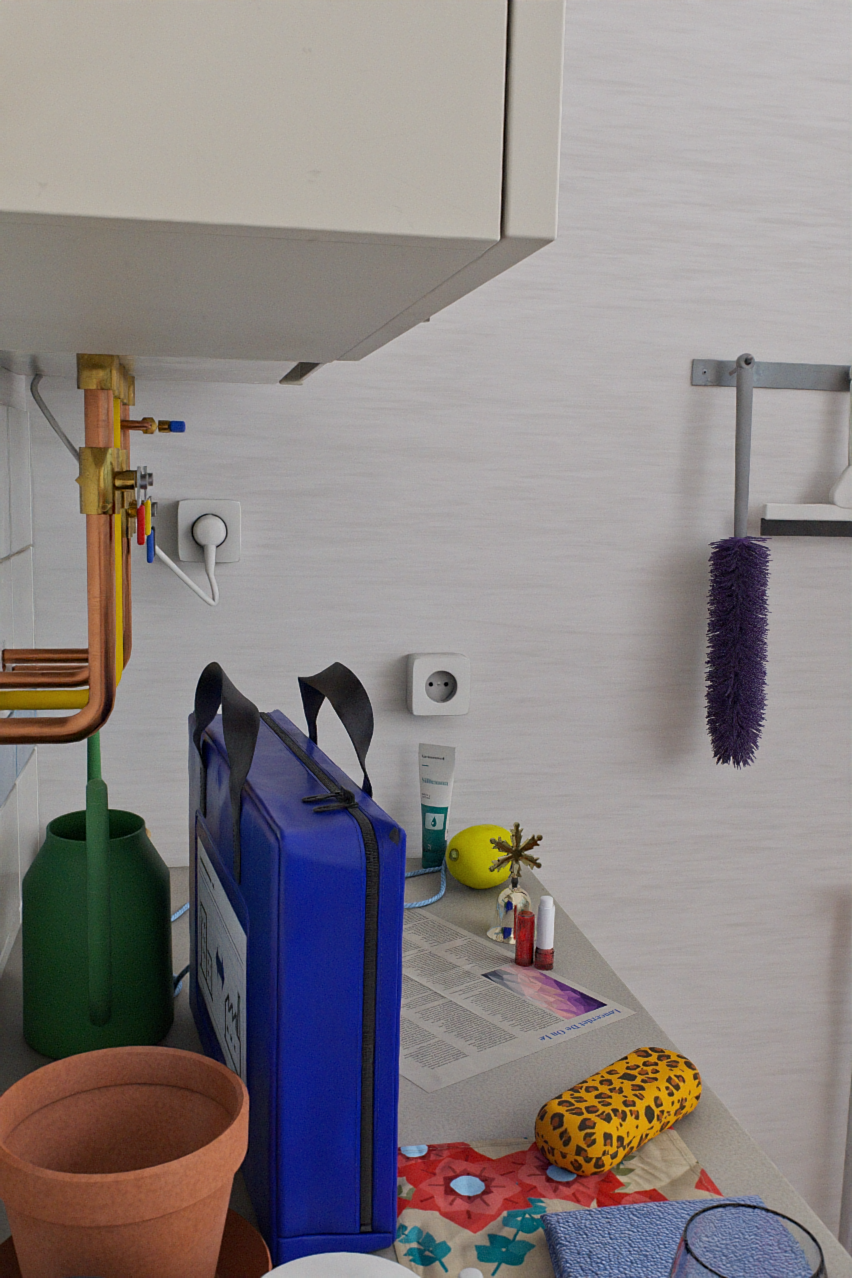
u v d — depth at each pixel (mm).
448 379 1419
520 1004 1087
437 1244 746
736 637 1445
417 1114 898
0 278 503
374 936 705
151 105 370
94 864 870
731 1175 829
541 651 1490
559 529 1471
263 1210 729
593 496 1473
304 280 489
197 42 370
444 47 384
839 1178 1685
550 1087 942
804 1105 1656
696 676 1533
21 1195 604
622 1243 723
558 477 1462
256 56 374
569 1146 811
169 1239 620
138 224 381
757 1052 1630
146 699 1408
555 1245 725
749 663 1449
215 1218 648
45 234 402
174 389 1363
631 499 1483
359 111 382
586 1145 808
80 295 549
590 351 1446
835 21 1443
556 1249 721
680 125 1427
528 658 1488
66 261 456
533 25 389
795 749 1575
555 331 1435
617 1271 697
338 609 1435
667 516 1495
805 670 1561
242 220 380
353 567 1431
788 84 1444
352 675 829
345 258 435
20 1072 945
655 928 1574
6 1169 609
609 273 1437
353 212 386
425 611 1455
